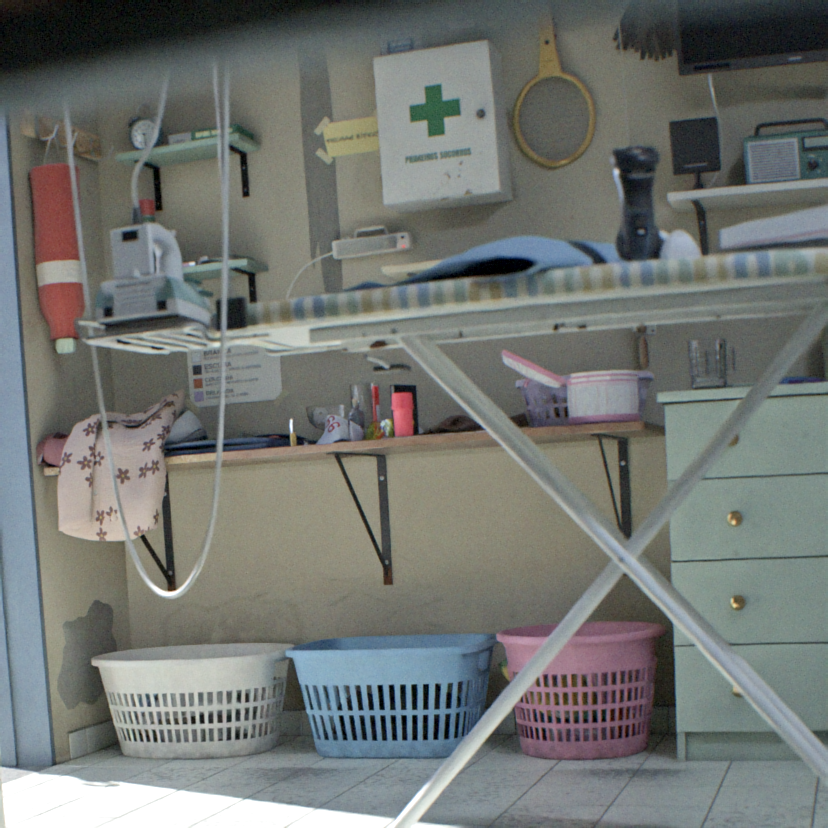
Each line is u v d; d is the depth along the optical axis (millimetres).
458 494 3812
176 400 3771
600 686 3347
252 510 4044
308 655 3609
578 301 1832
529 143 3602
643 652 3368
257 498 4033
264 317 1884
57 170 3669
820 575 3088
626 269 1696
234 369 4001
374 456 3831
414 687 3672
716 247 3462
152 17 268
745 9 3204
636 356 3579
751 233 1719
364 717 3644
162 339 2088
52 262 3697
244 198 3920
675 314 1908
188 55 268
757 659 3168
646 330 3554
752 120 3377
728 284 1718
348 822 2905
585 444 3663
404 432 3395
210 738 3835
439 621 3883
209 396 4041
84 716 3997
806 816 2650
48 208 3677
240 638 4113
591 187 3560
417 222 3746
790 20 3168
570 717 3379
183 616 4173
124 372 4137
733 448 3123
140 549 4196
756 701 1830
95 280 4060
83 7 275
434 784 2040
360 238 3770
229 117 3903
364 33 260
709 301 1766
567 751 3404
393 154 3603
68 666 3912
